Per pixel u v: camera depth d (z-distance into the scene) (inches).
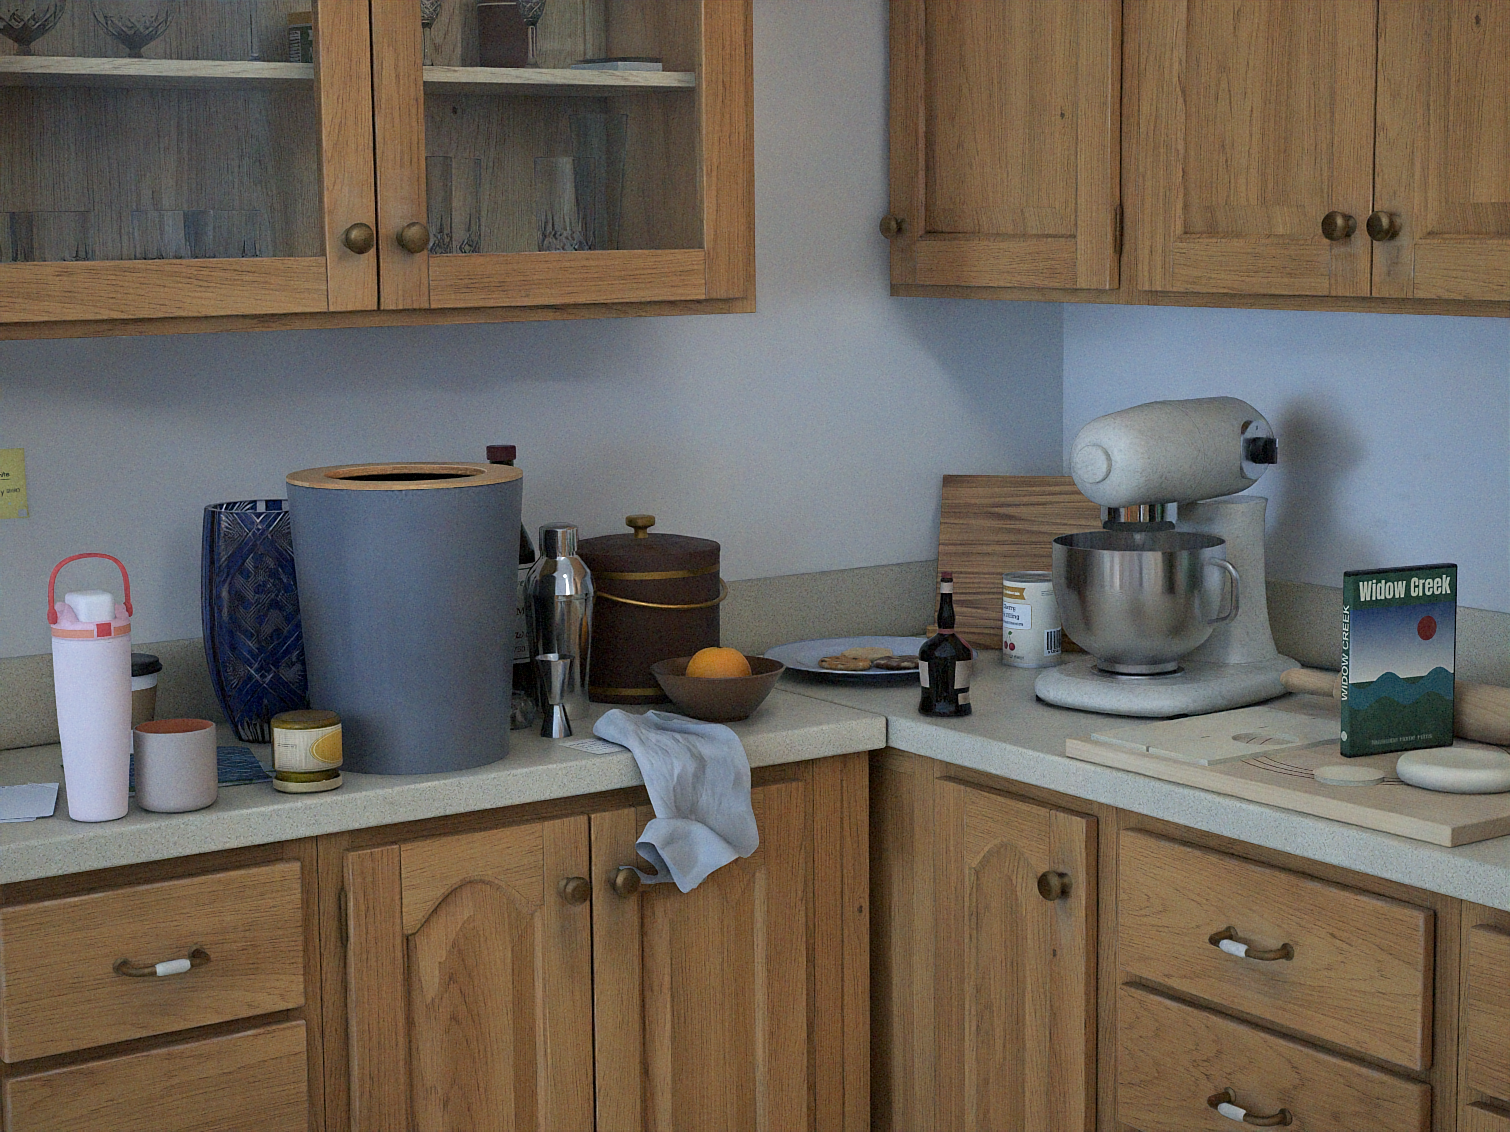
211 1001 103.47
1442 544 125.64
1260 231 116.47
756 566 136.66
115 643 100.01
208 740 102.55
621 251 115.20
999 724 117.81
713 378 133.97
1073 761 110.04
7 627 114.84
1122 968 109.40
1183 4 119.10
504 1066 111.37
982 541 140.55
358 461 123.36
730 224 118.20
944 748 117.05
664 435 132.68
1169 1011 107.22
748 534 136.17
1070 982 112.19
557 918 111.99
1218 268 118.30
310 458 121.99
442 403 125.51
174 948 102.37
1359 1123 99.11
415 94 108.90
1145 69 121.10
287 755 105.13
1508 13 104.18
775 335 135.83
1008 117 129.39
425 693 108.14
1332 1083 100.07
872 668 130.20
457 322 111.99
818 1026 121.48
